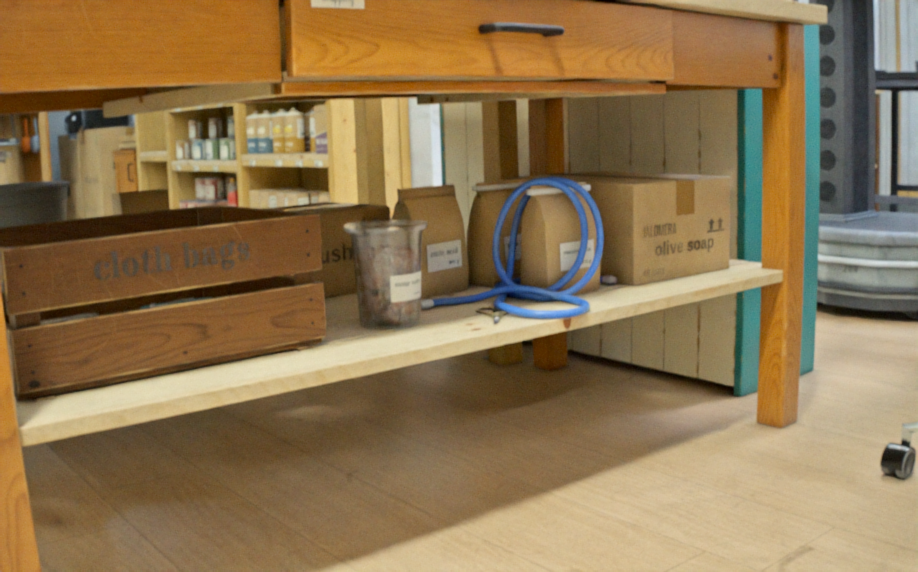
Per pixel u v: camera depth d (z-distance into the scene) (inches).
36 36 34.48
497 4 47.21
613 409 75.67
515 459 65.30
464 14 46.02
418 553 51.13
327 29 41.49
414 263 51.99
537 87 50.55
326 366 44.37
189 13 38.25
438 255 60.86
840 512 53.22
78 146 249.96
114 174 236.22
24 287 38.47
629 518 54.56
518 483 60.86
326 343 49.34
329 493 60.13
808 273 81.49
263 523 55.55
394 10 43.52
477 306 57.60
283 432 72.66
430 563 49.87
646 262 63.02
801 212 66.92
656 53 54.97
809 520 52.50
